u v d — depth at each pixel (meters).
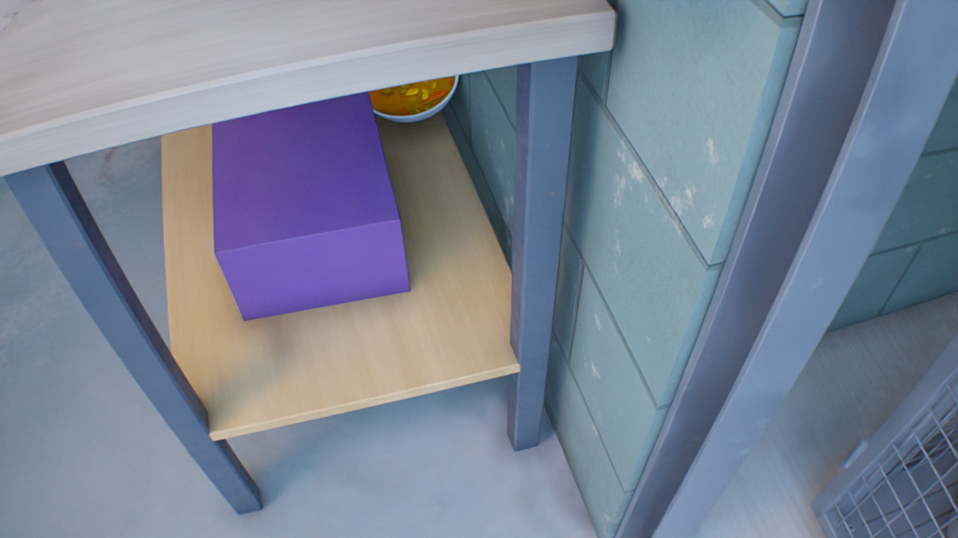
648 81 0.592
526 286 0.868
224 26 0.582
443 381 0.987
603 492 1.030
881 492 1.099
